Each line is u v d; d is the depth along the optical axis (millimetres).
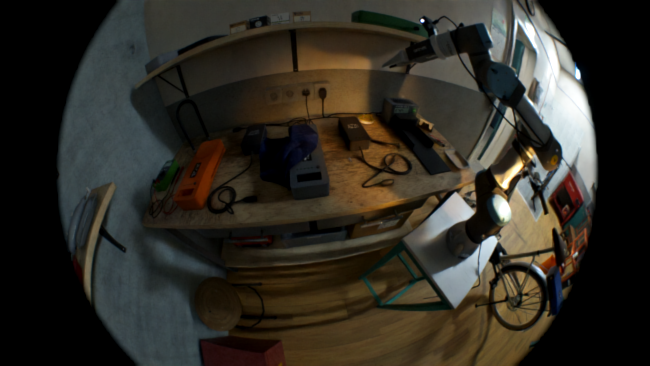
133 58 228
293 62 625
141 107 387
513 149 233
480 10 333
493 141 1592
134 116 350
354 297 938
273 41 539
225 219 419
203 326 482
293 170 476
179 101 590
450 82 773
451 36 206
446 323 658
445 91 822
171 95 547
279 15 362
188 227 402
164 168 519
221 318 461
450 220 449
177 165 575
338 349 657
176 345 207
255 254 959
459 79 753
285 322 797
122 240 234
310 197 473
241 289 936
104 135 180
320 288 992
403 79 756
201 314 443
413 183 514
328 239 998
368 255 1164
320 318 832
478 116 1004
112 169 238
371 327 765
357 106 852
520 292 344
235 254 943
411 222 1346
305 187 437
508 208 235
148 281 294
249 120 795
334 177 536
